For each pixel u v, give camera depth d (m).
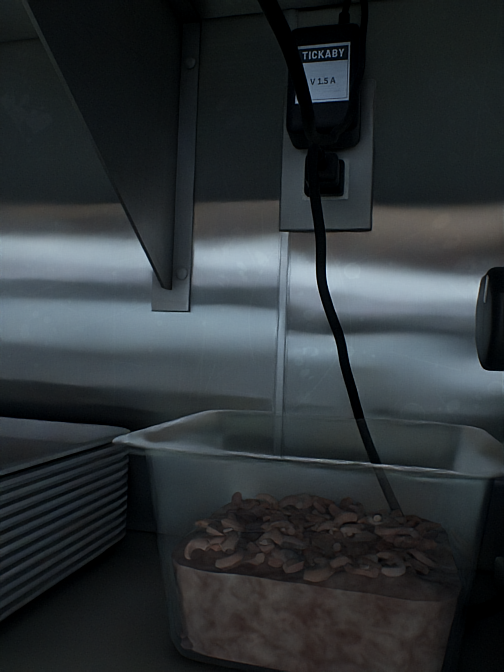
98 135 0.314
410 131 0.401
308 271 0.415
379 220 0.404
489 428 0.382
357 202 0.404
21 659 0.241
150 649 0.254
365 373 0.403
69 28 0.281
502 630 0.283
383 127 0.406
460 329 0.389
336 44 0.368
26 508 0.270
